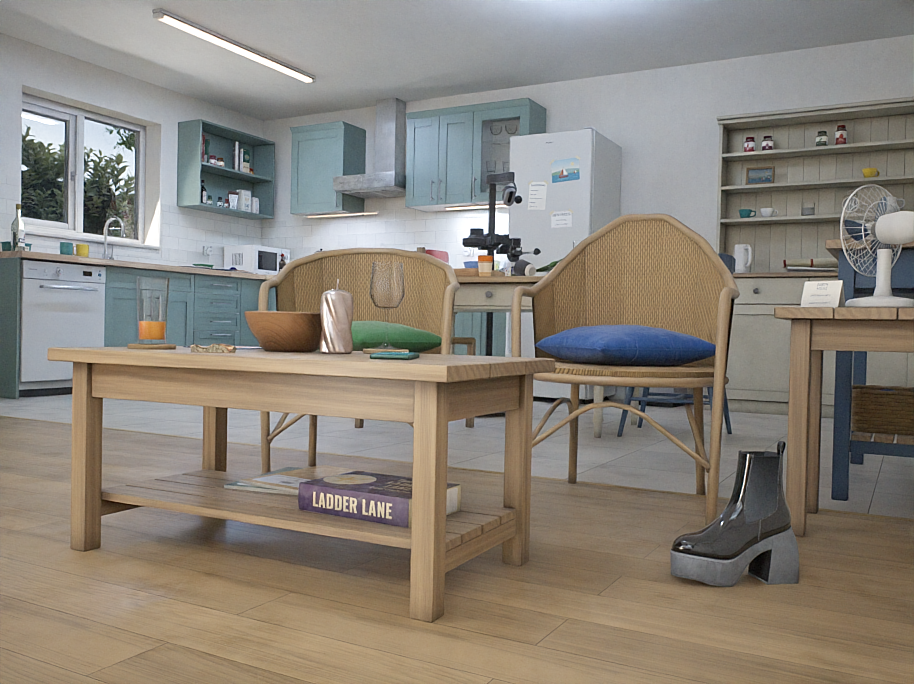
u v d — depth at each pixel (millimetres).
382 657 1229
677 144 5930
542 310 2544
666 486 2665
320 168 7067
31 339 5171
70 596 1470
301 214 7247
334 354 1711
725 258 3783
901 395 2501
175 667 1177
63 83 5971
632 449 3500
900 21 5005
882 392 2519
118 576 1592
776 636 1352
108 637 1283
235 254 7263
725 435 4066
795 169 5523
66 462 2863
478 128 6326
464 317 6110
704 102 5837
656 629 1372
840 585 1639
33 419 4070
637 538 1979
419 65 6046
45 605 1421
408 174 6632
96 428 1772
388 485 1652
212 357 1542
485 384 1565
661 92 5983
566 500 2408
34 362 5194
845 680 1184
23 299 5118
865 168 5180
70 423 3944
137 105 6538
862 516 2281
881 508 2395
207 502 1711
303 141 7154
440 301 2797
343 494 1601
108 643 1259
